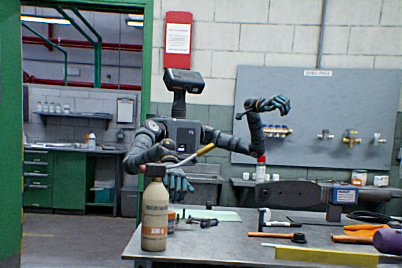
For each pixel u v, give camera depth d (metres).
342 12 3.260
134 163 1.621
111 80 9.139
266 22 3.274
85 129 6.242
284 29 3.278
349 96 3.304
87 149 5.748
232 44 3.295
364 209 3.416
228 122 3.359
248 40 3.290
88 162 5.872
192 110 3.353
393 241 1.104
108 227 5.214
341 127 3.330
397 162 3.372
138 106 6.193
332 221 1.565
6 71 3.085
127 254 1.029
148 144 1.814
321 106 3.315
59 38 9.067
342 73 3.287
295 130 3.338
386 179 3.233
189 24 3.227
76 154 5.717
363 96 3.303
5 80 3.074
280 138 3.346
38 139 6.270
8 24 3.099
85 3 3.299
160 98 3.347
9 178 3.199
